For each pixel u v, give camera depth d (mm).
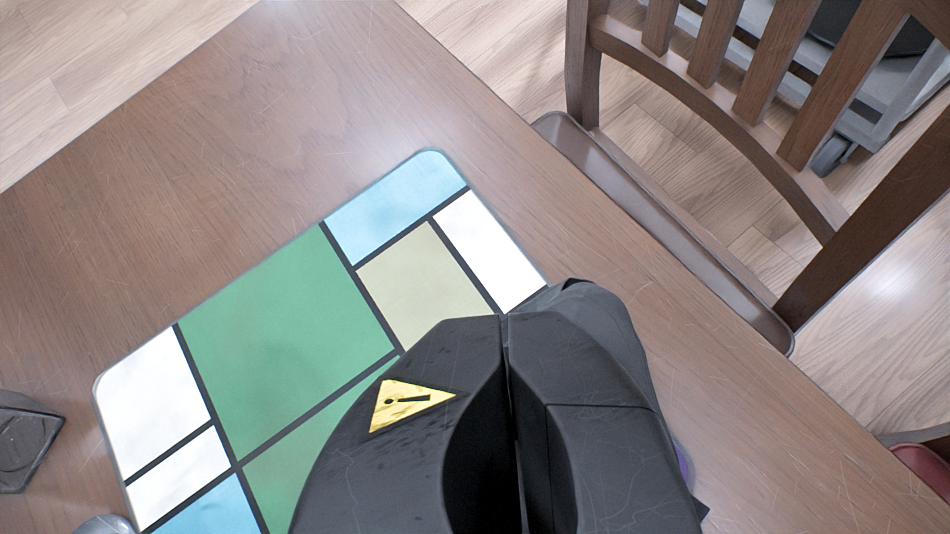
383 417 115
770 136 567
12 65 1822
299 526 96
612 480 96
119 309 488
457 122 487
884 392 1015
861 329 1058
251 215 495
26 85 1775
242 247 485
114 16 1809
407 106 504
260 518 399
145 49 1726
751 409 363
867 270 1092
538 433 124
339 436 112
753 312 666
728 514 345
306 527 95
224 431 428
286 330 447
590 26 663
